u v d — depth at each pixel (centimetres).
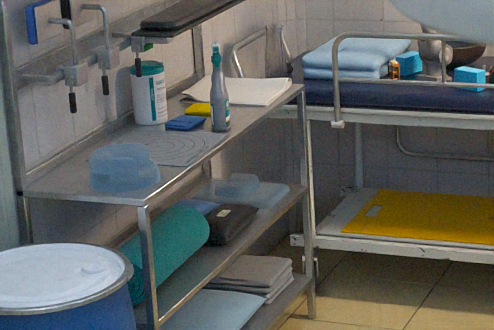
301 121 491.7
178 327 453.7
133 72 448.3
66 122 422.7
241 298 473.4
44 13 392.8
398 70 504.1
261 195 485.9
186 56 495.5
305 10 570.5
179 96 484.2
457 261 557.5
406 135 569.5
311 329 504.9
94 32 432.5
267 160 570.4
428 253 506.3
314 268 529.2
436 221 525.7
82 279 361.9
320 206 593.7
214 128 441.3
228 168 535.0
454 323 502.8
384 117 497.4
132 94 452.7
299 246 582.9
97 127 440.3
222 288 491.7
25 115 401.6
